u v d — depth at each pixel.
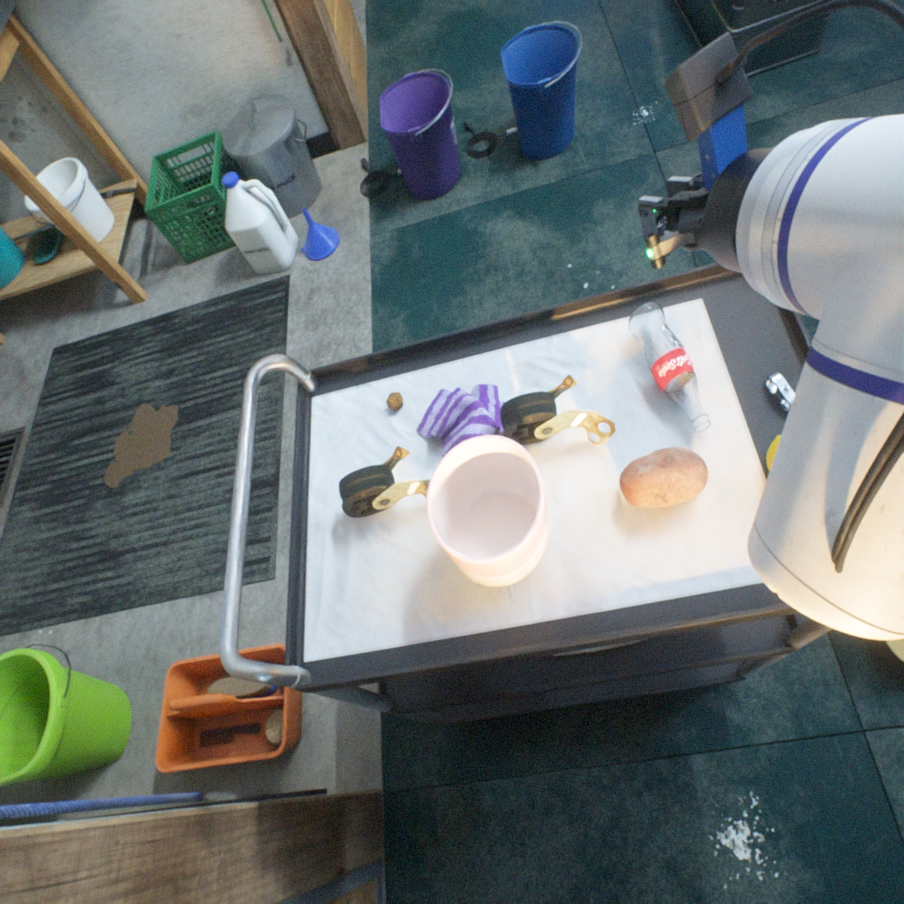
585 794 1.321
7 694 1.559
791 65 2.108
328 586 0.763
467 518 0.745
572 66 1.952
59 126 2.365
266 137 2.175
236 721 1.597
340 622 0.738
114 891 0.621
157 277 2.524
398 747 1.466
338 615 0.742
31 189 1.991
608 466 0.735
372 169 2.461
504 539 0.720
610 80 2.322
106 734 1.567
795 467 0.303
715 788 1.263
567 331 0.837
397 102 2.194
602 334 0.819
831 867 1.160
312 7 2.091
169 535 1.917
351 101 2.392
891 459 0.252
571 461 0.751
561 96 2.012
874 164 0.264
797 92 2.046
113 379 2.310
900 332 0.250
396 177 2.399
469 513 0.747
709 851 1.220
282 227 2.239
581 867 1.265
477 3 2.797
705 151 0.395
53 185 2.347
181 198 2.247
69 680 1.445
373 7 3.028
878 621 0.287
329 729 1.527
